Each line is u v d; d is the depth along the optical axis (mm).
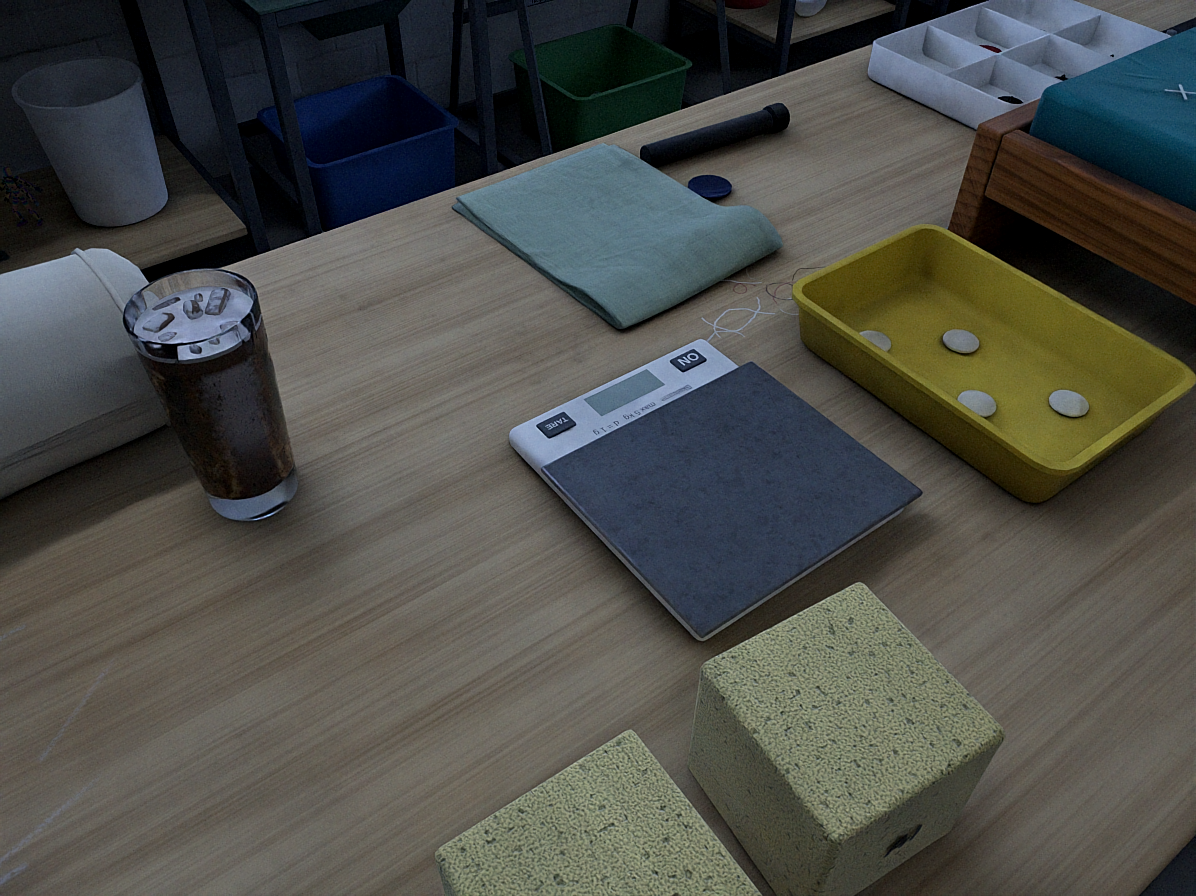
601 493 636
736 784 472
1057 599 612
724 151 1013
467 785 521
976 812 514
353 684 563
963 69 1078
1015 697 563
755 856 484
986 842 502
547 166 974
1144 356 715
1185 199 712
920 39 1165
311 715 549
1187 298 715
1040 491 651
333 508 658
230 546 634
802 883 445
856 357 733
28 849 494
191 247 2129
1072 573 627
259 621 593
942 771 423
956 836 504
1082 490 679
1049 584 621
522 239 881
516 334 793
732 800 484
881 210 935
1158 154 715
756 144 1024
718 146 1008
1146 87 766
